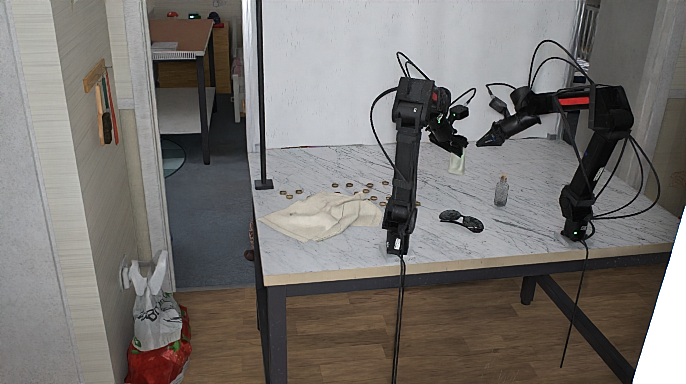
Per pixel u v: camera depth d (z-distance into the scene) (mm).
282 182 2039
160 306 2259
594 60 3436
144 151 2473
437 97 1654
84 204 1824
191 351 2466
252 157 2238
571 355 2507
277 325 1600
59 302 1912
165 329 2140
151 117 2435
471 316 2739
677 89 2786
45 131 1699
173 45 3919
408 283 1623
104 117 1948
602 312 2790
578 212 1702
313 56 2217
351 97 2303
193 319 2661
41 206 1768
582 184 1620
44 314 1930
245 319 2673
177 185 3947
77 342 2010
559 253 1667
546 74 2423
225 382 2309
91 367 2061
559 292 2535
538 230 1776
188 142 4680
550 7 2305
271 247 1643
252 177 2070
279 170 2133
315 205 1876
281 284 1536
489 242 1702
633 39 3079
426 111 1467
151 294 2127
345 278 1566
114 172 2276
